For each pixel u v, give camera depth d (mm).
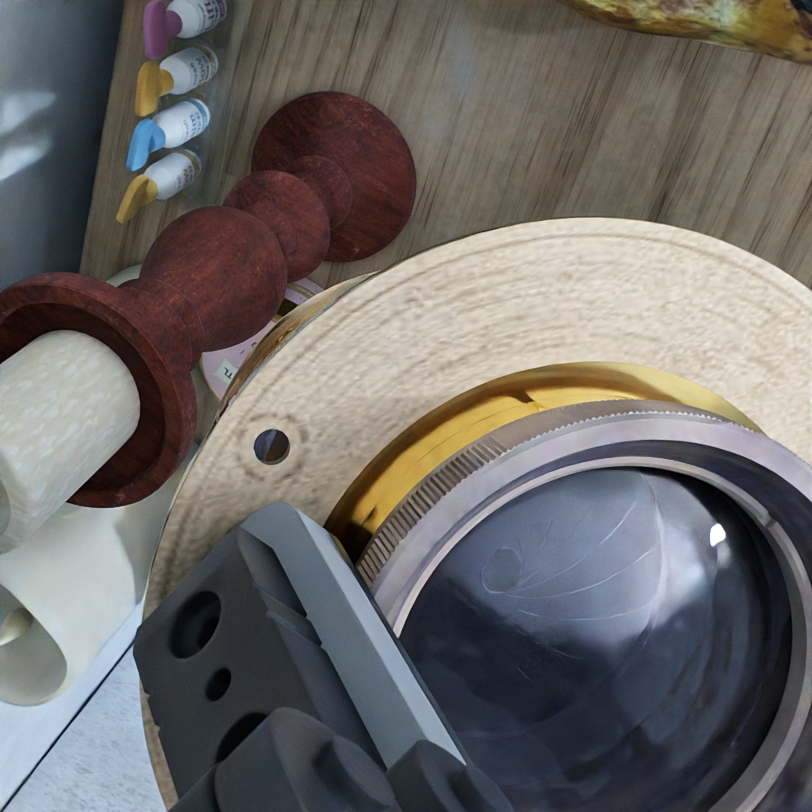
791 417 139
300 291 554
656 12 346
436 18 497
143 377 341
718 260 133
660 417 118
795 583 133
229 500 126
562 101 496
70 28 560
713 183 492
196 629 109
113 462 358
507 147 511
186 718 100
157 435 348
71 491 318
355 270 558
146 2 531
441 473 119
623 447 119
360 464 128
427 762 84
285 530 117
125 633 1098
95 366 330
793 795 135
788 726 136
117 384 333
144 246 586
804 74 464
